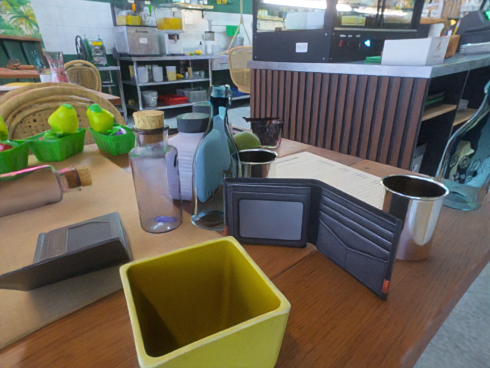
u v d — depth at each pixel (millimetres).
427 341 295
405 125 1299
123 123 1084
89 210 476
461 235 415
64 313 296
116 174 609
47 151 662
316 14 1656
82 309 304
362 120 1434
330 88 1516
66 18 4058
